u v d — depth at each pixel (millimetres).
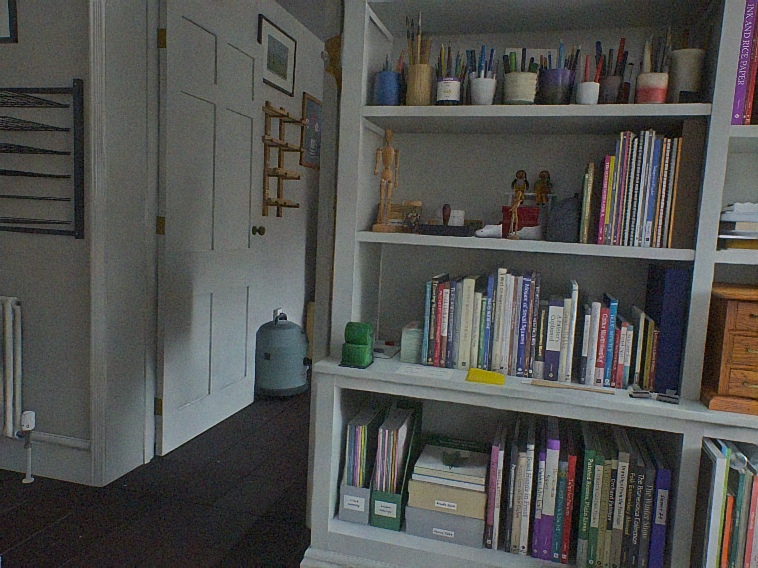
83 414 2304
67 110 2201
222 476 2430
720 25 1400
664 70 1476
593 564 1554
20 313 2288
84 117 2183
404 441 1773
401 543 1630
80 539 1930
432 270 1932
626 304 1779
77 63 2170
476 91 1576
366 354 1608
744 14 1381
